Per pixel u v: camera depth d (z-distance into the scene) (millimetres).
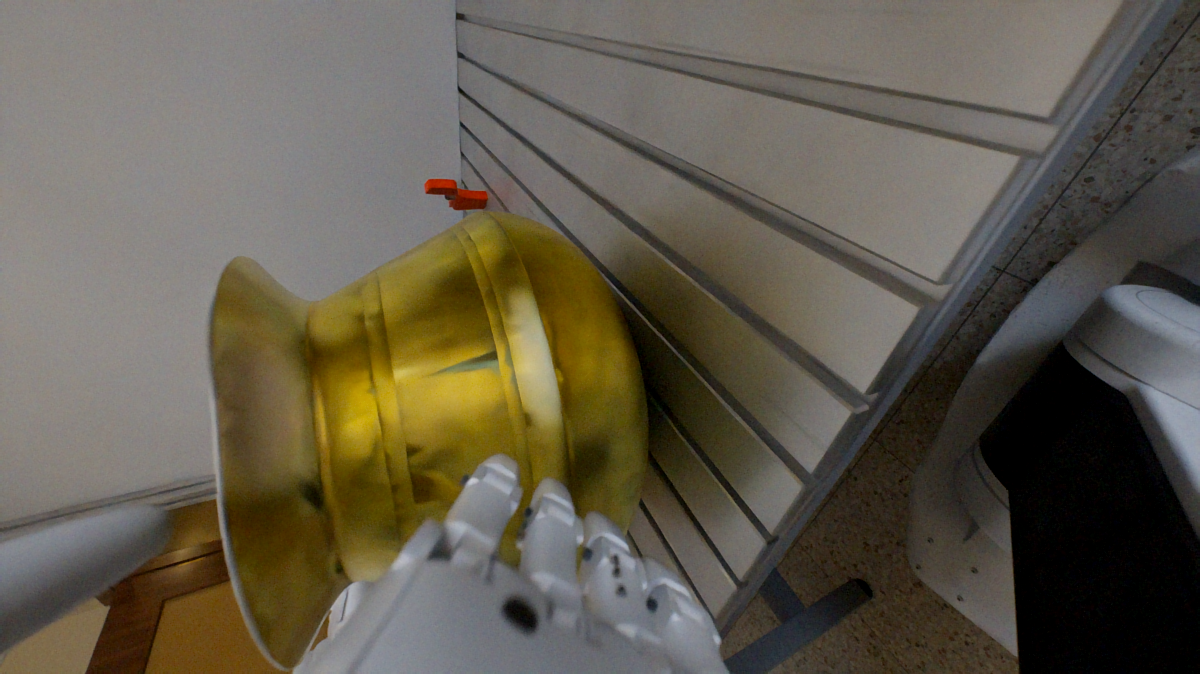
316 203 768
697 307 271
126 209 661
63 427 788
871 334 176
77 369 748
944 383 776
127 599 1765
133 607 1746
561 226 459
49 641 1732
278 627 204
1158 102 527
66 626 1777
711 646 100
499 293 234
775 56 197
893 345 169
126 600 1762
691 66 262
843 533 1005
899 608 911
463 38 685
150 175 651
